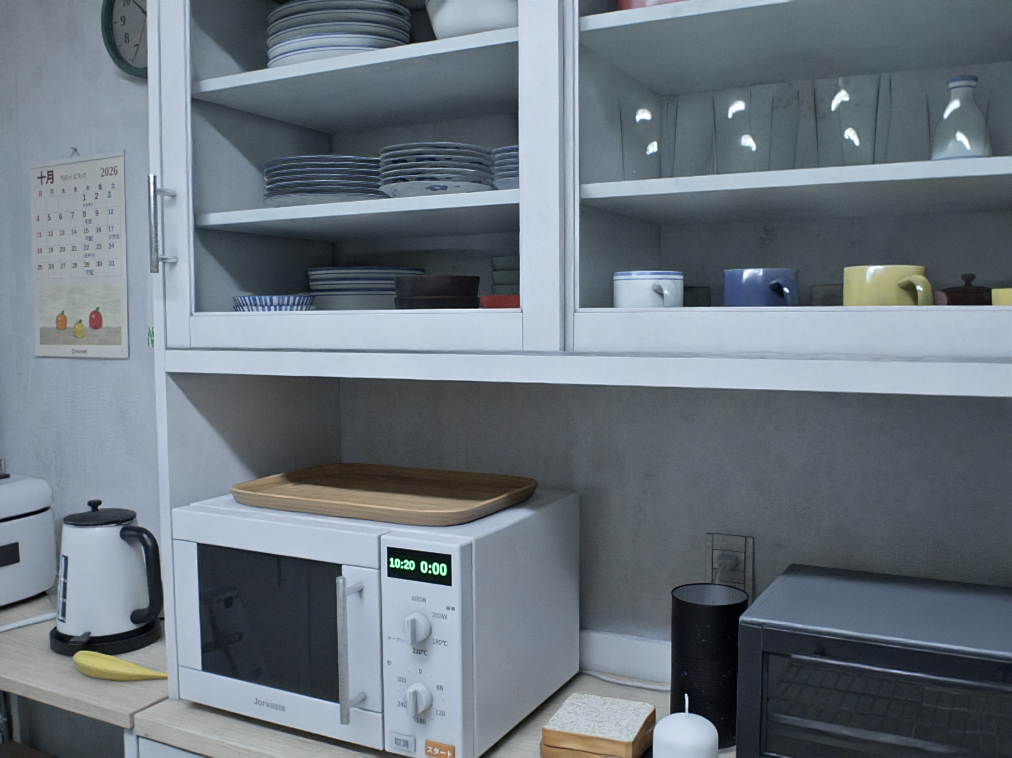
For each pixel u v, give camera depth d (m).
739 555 1.405
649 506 1.475
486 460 1.603
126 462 2.013
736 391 1.400
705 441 1.427
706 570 1.431
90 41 1.981
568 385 1.524
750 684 1.032
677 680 1.233
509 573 1.234
